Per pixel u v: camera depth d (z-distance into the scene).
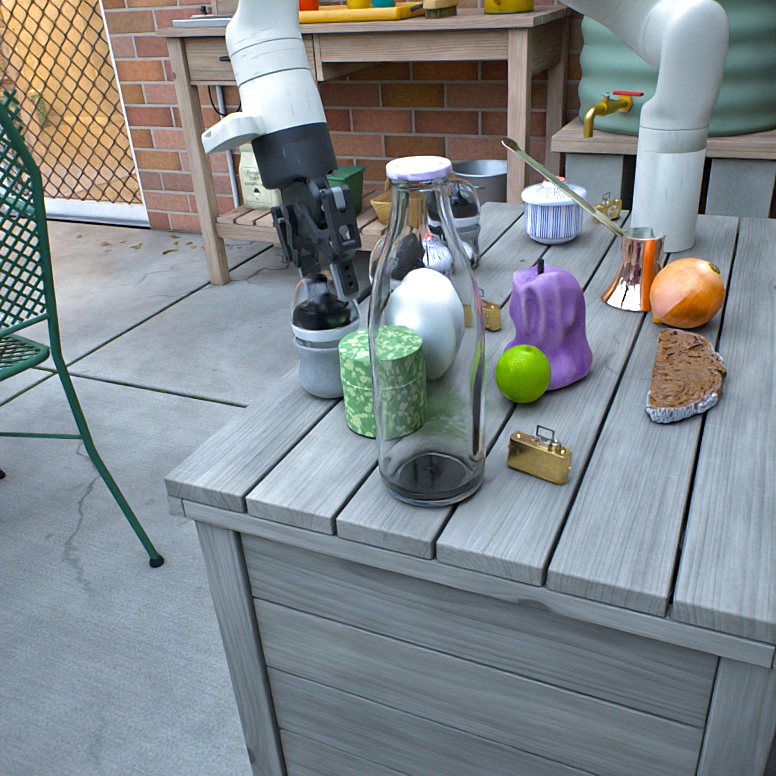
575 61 2.375
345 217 0.705
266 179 0.729
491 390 0.795
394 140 2.729
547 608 0.576
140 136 3.162
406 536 0.601
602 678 0.608
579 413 0.745
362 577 0.667
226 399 1.976
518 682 0.649
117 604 1.344
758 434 0.697
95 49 3.150
